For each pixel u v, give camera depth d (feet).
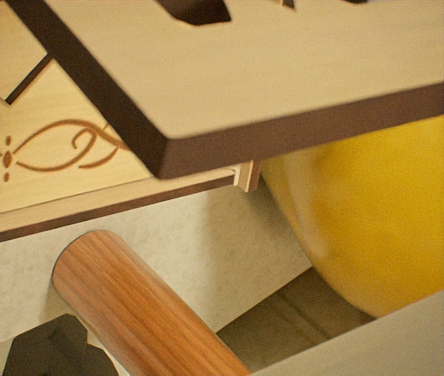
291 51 0.283
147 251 1.227
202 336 1.033
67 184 0.937
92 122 0.919
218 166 0.257
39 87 0.868
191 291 1.309
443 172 0.998
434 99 0.293
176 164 0.247
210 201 1.248
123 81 0.254
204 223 1.261
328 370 0.349
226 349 1.031
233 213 1.283
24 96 0.863
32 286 1.147
